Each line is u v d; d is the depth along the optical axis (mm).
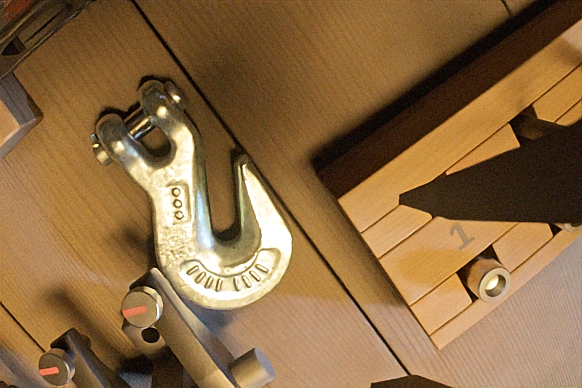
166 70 219
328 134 236
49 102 215
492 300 206
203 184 218
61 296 240
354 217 200
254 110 229
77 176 226
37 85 212
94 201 230
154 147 227
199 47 219
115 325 247
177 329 197
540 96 199
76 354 200
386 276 239
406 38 229
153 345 235
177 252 221
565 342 294
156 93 199
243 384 203
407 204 77
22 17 129
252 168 220
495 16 232
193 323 204
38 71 211
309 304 258
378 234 204
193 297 227
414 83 235
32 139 218
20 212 226
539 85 196
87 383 200
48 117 217
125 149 202
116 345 250
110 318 246
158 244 218
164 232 217
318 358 267
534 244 216
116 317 246
